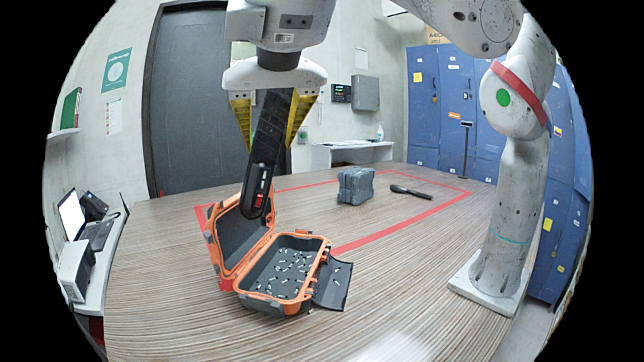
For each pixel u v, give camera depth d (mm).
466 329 295
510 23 75
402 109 2306
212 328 329
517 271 315
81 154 805
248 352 291
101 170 946
